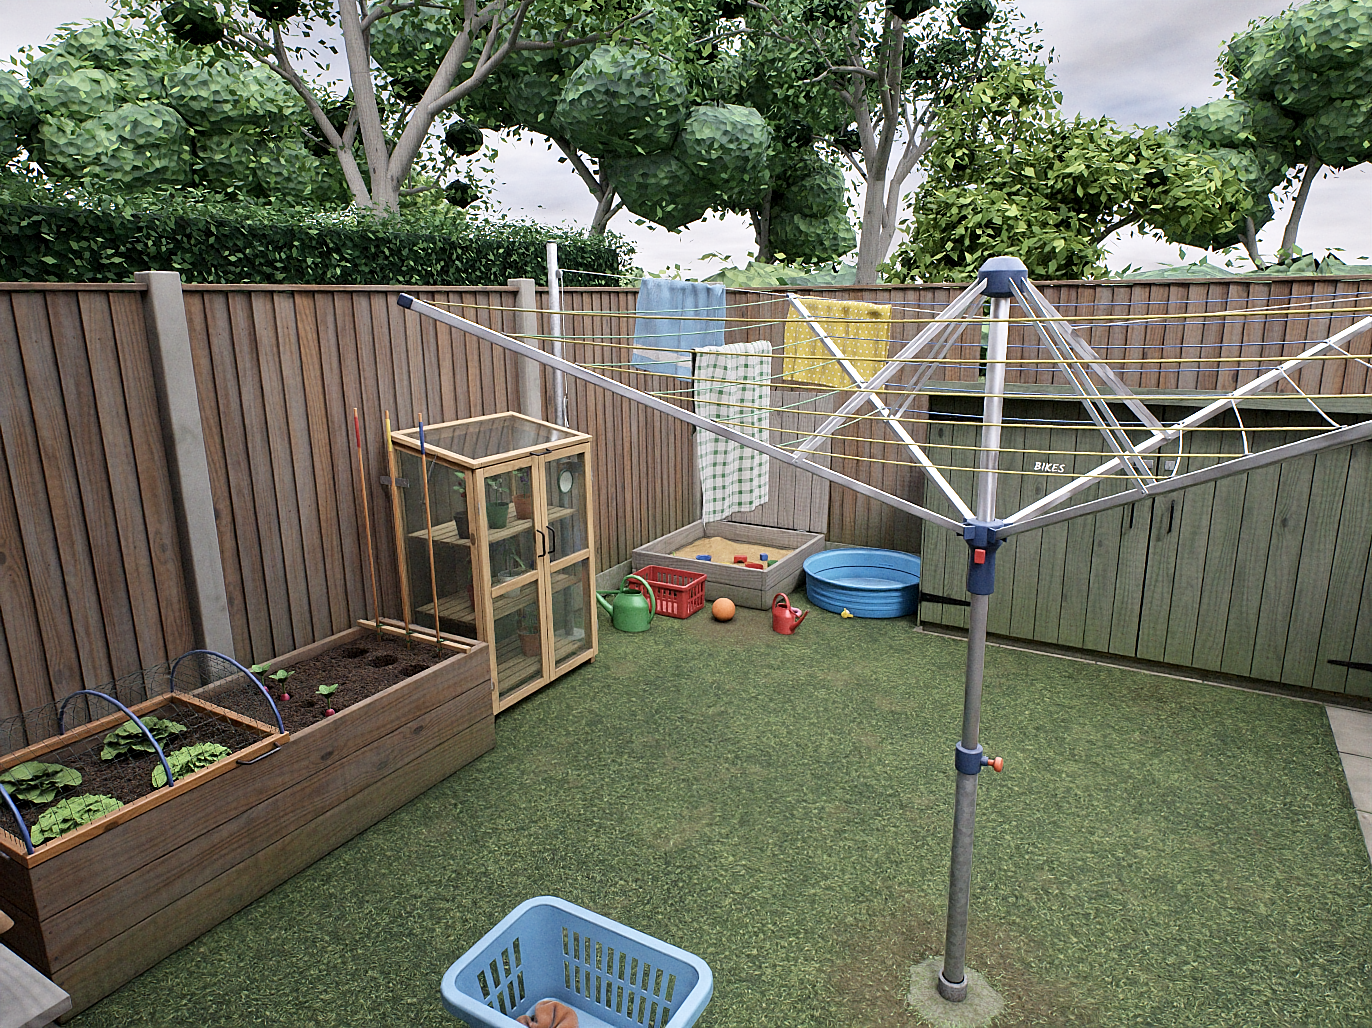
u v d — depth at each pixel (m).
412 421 3.812
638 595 4.647
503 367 4.277
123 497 2.794
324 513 3.460
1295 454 1.186
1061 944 2.380
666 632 4.647
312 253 3.751
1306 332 4.255
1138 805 3.021
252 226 3.466
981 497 1.905
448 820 2.987
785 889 2.614
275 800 2.613
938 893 2.590
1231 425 3.692
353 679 3.153
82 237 2.978
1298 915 2.478
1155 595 3.981
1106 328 4.691
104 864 2.198
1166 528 3.900
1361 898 2.544
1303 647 3.728
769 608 4.985
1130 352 4.652
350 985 2.270
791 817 2.978
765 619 4.816
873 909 2.526
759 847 2.818
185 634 3.025
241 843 2.529
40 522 2.600
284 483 3.293
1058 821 2.935
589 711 3.766
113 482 2.761
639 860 2.761
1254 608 3.790
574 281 5.333
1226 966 2.294
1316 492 3.590
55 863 2.098
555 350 4.262
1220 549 3.810
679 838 2.870
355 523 3.605
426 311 1.523
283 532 3.307
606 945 2.119
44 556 2.618
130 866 2.256
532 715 3.736
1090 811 2.990
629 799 3.098
